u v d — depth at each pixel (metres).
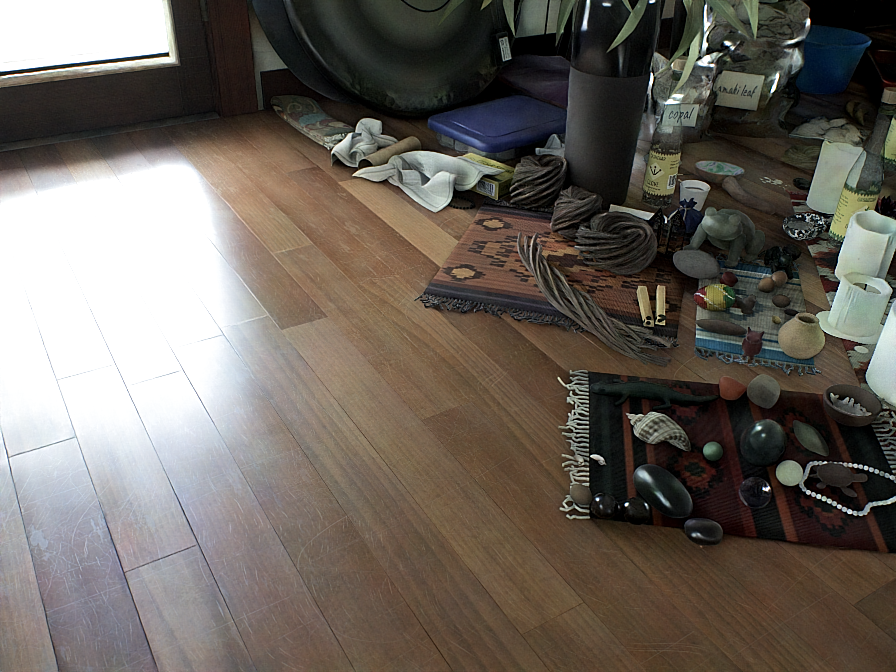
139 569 0.819
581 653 0.750
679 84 1.329
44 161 1.697
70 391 1.057
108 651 0.741
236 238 1.426
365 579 0.815
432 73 1.928
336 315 1.224
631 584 0.817
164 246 1.396
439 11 1.905
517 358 1.141
